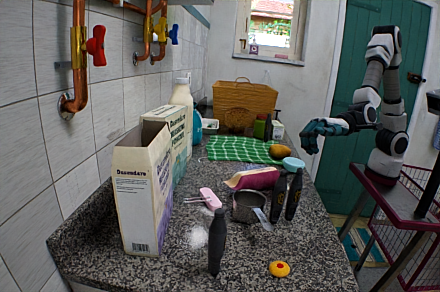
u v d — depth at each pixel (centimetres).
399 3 133.0
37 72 29.1
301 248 50.3
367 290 126.2
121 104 58.9
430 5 125.7
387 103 80.5
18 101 26.8
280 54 170.9
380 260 169.5
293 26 169.4
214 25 163.9
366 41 153.4
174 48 93.7
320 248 50.4
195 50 132.2
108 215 55.6
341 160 201.9
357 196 215.9
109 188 55.4
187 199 64.1
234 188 66.1
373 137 188.2
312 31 157.1
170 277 41.3
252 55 170.1
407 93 165.7
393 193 85.3
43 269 35.4
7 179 27.0
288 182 78.1
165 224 50.3
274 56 181.2
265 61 172.9
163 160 44.1
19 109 27.3
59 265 38.6
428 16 131.6
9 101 25.2
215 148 101.1
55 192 38.2
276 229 55.8
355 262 168.9
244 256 47.5
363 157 197.8
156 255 45.1
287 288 40.6
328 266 45.5
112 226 52.2
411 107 170.3
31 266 32.4
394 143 84.2
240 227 55.8
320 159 204.2
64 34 32.5
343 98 177.6
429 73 153.5
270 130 120.8
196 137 100.1
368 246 131.2
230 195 68.3
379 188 88.4
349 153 198.0
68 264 40.6
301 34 169.8
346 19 148.3
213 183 73.9
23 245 30.7
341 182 211.5
